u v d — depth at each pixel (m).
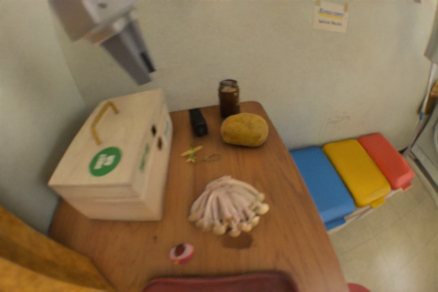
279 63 0.483
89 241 0.228
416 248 0.511
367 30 0.405
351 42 0.440
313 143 0.759
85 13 0.087
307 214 0.253
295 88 0.549
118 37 0.133
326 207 0.505
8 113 0.180
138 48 0.185
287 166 0.332
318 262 0.192
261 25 0.402
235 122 0.337
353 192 0.532
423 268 0.388
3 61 0.148
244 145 0.365
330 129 0.713
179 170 0.346
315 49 0.458
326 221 0.478
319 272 0.180
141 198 0.213
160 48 0.411
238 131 0.334
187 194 0.304
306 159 0.671
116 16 0.136
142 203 0.221
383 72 0.524
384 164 0.588
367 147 0.682
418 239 0.545
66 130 0.376
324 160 0.657
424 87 0.598
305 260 0.199
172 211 0.279
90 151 0.231
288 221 0.250
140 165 0.224
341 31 0.412
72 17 0.085
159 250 0.228
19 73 0.201
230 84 0.391
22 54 0.199
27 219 0.191
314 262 0.193
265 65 0.484
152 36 0.385
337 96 0.590
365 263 0.596
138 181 0.211
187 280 0.178
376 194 0.499
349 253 0.669
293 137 0.711
